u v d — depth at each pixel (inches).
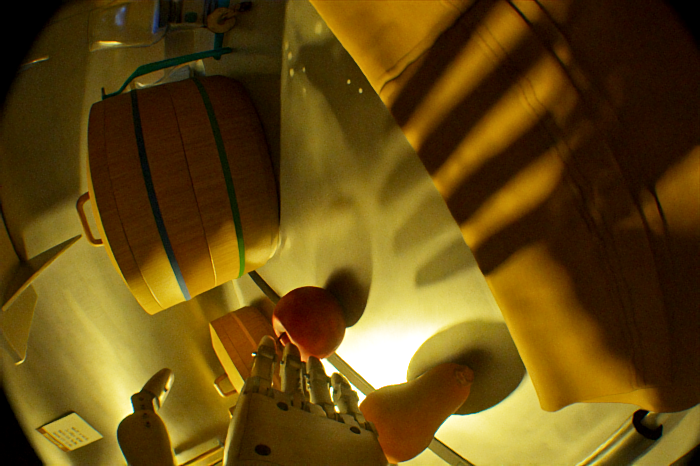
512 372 5.66
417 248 6.67
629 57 2.11
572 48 2.67
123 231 7.22
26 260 10.89
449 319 6.66
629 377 3.28
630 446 2.82
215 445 33.57
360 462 3.90
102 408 18.62
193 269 9.96
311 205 9.60
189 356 26.06
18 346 7.14
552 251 4.08
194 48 15.13
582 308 3.89
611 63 2.36
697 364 1.98
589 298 3.75
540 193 3.94
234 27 9.71
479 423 7.04
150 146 7.57
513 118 3.82
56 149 11.02
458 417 7.69
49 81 8.36
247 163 9.91
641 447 2.62
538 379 4.74
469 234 5.09
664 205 2.47
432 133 4.92
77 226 14.25
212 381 29.49
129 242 7.46
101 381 18.35
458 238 5.70
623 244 3.10
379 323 9.04
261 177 10.41
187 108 8.60
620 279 3.25
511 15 3.04
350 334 10.89
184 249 9.16
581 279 3.80
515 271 4.69
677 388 2.28
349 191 7.81
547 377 4.59
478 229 4.95
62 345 14.57
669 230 2.49
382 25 4.69
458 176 4.90
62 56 8.27
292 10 6.69
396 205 6.69
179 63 9.18
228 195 9.63
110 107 7.08
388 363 9.56
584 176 3.30
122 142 6.95
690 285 2.27
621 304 3.30
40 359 12.49
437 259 6.32
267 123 10.04
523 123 3.73
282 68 8.10
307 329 9.06
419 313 7.42
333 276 10.18
